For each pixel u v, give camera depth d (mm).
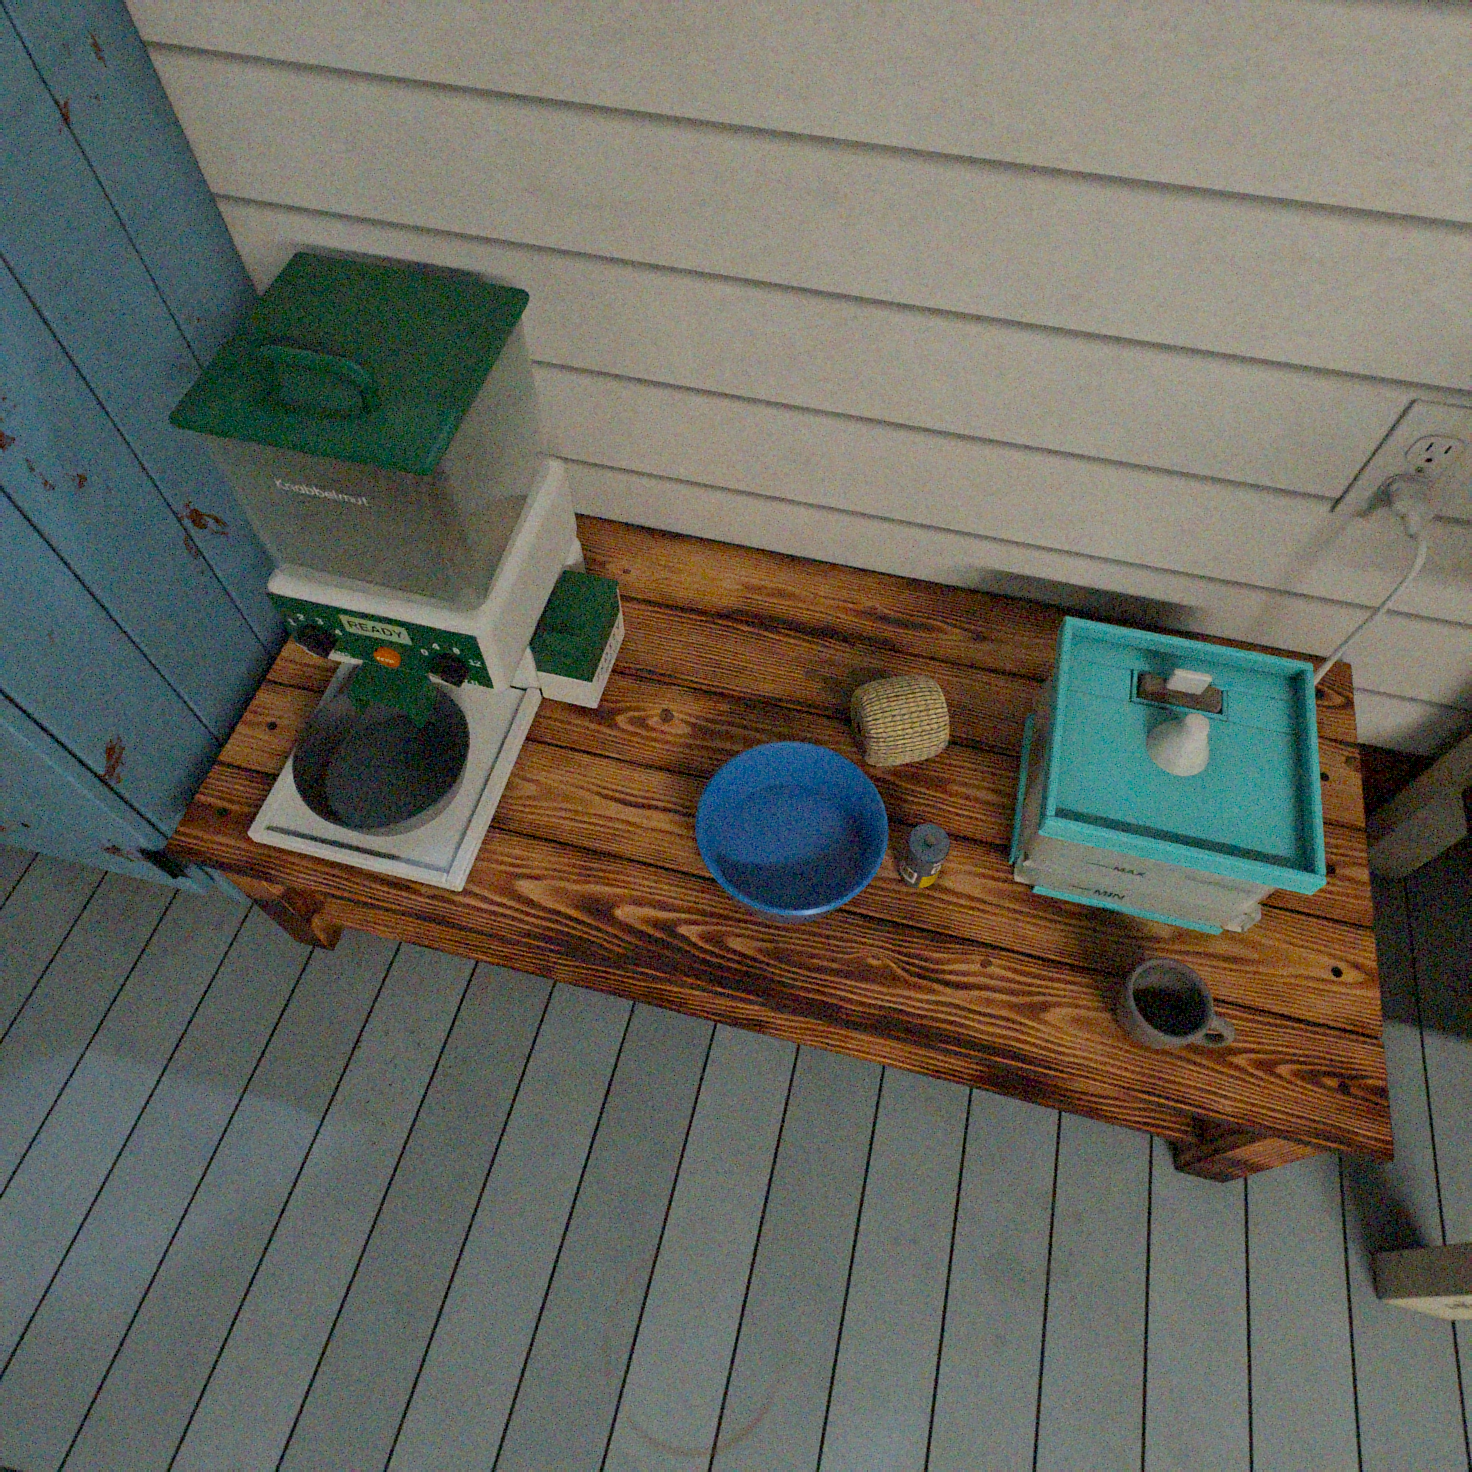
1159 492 853
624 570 1017
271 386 654
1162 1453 860
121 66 725
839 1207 957
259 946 1091
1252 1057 767
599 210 763
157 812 933
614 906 830
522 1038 1040
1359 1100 751
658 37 650
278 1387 884
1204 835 741
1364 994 792
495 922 822
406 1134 991
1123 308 725
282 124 770
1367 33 558
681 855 853
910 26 609
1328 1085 756
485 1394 881
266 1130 994
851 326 793
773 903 821
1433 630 907
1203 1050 769
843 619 984
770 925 821
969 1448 861
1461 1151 984
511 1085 1015
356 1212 956
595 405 930
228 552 953
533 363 907
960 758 902
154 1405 878
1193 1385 885
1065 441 834
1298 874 708
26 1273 930
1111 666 821
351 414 647
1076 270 710
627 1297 919
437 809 833
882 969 802
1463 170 602
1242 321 711
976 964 804
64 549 765
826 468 924
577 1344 900
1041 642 970
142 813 920
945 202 693
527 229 792
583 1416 873
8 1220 953
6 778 864
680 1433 866
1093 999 790
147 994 1064
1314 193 631
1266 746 780
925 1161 978
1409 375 714
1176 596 950
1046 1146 986
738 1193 964
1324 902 831
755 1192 964
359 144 768
